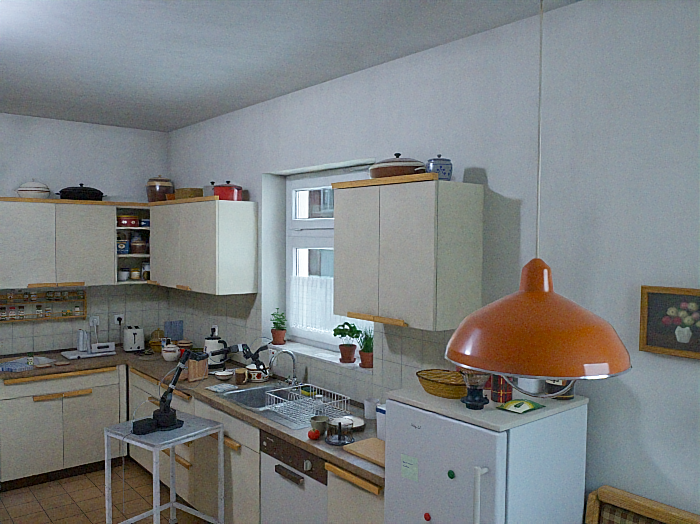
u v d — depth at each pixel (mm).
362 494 2577
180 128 5310
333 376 3681
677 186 2122
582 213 2404
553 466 2194
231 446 3411
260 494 3251
